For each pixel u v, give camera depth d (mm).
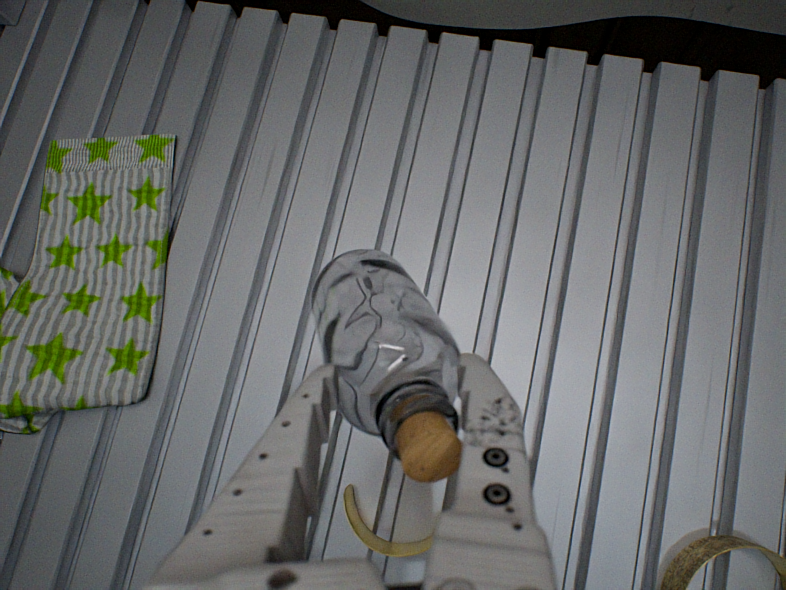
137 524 313
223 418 320
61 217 341
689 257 314
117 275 330
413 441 128
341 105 344
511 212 333
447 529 90
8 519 311
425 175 330
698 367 294
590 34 457
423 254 320
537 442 296
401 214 327
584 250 312
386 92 343
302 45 356
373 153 336
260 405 311
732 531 277
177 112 354
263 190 338
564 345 303
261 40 359
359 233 327
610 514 284
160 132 352
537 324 307
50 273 330
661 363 296
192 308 328
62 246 337
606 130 326
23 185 354
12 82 370
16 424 312
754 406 288
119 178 343
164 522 303
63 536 307
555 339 305
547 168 324
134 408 318
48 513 310
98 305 324
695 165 329
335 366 151
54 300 321
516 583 79
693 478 284
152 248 331
